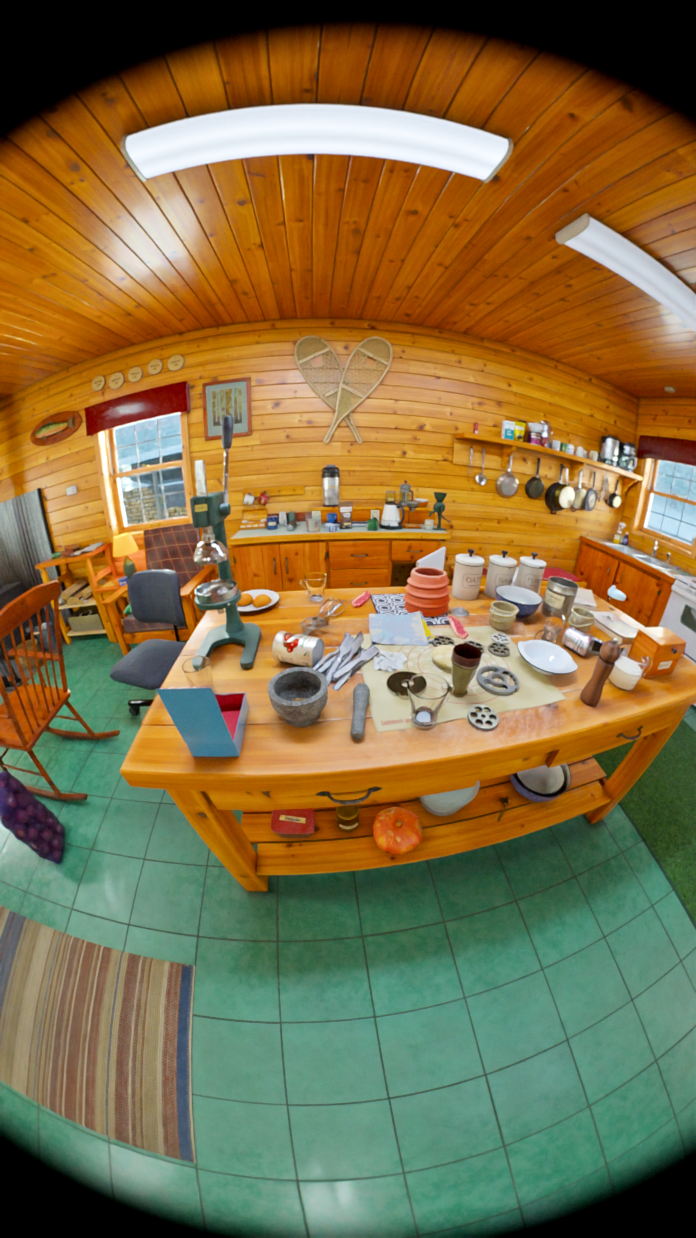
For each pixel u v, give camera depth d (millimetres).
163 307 1236
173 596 1557
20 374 1223
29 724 1012
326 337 1939
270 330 1842
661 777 1317
